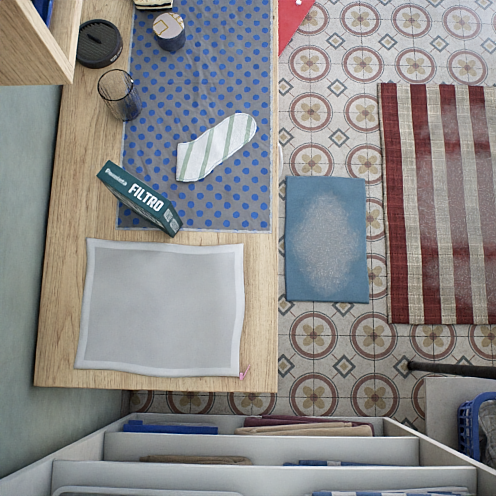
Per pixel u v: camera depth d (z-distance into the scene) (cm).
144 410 168.3
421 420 165.6
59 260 97.4
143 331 94.4
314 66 192.3
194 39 106.3
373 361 169.9
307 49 193.9
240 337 93.8
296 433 141.6
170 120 102.7
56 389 106.3
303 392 168.4
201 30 106.6
